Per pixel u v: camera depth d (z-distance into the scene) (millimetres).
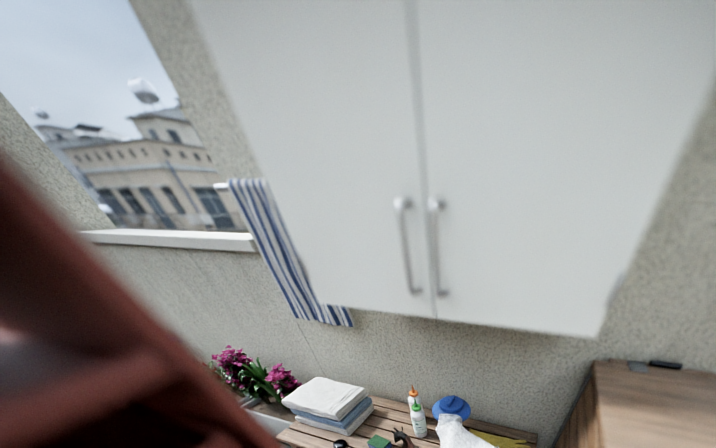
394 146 340
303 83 326
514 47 253
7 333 298
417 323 841
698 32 217
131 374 196
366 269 487
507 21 244
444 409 874
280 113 357
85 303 200
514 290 421
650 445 444
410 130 323
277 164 406
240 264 921
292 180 416
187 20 501
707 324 570
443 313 499
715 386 586
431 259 432
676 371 642
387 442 946
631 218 312
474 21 250
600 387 585
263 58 322
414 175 356
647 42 228
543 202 330
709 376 624
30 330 283
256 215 673
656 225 484
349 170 378
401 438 915
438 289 428
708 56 223
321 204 428
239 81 347
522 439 1003
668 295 556
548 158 300
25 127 941
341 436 1020
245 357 1204
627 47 233
